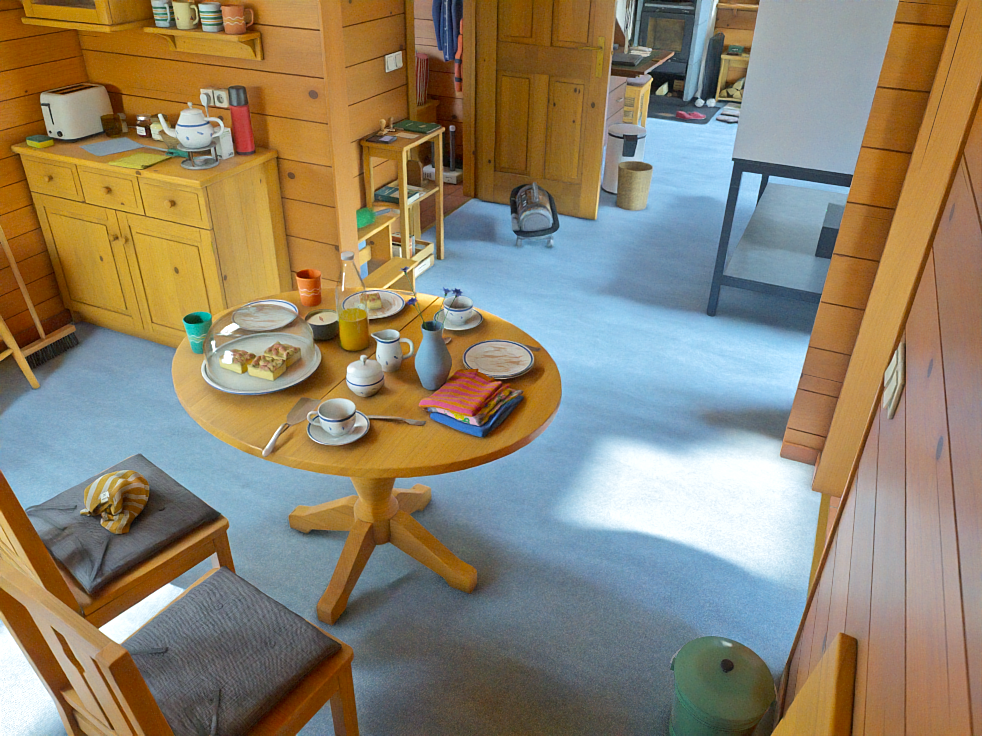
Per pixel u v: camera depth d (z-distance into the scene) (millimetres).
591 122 4670
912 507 1030
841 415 2587
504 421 1867
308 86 3035
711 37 7494
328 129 3091
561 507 2668
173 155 3112
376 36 3748
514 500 2694
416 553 2346
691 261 4461
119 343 3552
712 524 2610
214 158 3100
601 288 4136
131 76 3387
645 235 4783
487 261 4405
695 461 2897
